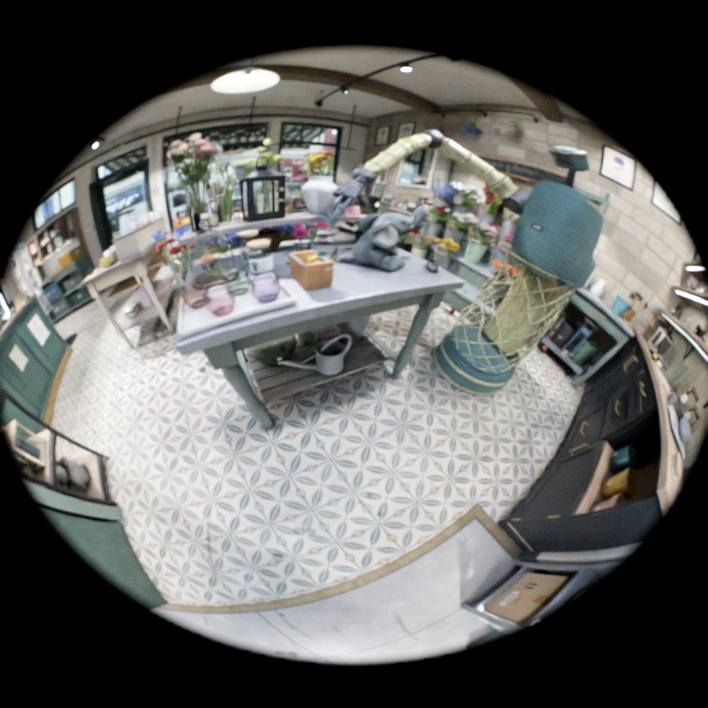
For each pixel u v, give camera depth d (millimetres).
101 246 1447
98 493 346
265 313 447
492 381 1094
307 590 378
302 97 893
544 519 392
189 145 239
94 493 330
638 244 486
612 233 689
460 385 1206
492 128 818
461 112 838
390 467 875
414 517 692
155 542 354
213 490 676
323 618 242
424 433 1015
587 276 575
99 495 341
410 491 789
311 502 723
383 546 584
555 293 758
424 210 539
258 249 508
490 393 1186
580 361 1274
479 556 495
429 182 2031
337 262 694
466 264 1833
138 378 1015
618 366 836
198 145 259
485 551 512
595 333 1278
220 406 1001
